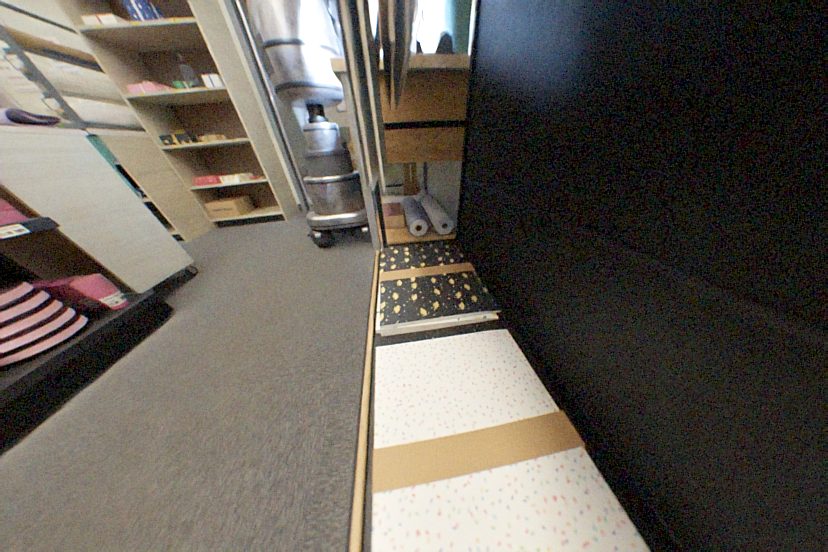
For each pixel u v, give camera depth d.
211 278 1.164
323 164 1.096
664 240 0.215
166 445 0.467
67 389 0.570
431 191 1.977
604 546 0.226
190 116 1.692
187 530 0.351
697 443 0.200
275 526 0.356
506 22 0.430
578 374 0.357
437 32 0.726
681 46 0.180
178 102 1.559
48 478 0.412
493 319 0.598
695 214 0.188
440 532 0.245
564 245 0.362
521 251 0.501
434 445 0.325
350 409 0.536
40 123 0.697
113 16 1.127
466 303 0.598
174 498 0.388
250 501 0.385
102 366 0.651
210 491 0.397
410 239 1.104
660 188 0.213
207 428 0.499
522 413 0.359
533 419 0.348
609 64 0.244
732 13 0.149
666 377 0.224
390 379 0.430
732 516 0.177
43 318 0.539
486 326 0.579
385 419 0.364
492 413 0.363
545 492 0.270
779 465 0.150
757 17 0.138
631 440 0.269
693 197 0.187
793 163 0.133
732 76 0.154
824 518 0.132
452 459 0.308
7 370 0.499
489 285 0.713
